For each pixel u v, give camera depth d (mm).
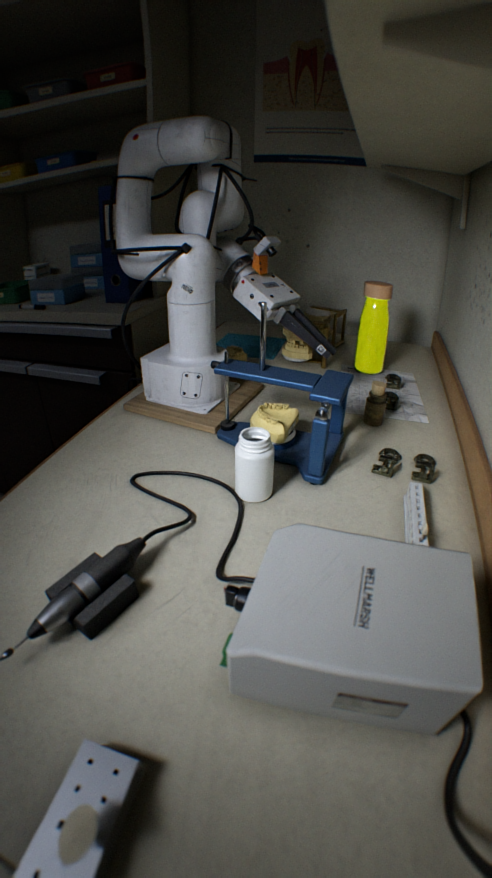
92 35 850
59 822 182
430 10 176
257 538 443
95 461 564
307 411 705
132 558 373
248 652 233
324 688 230
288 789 216
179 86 864
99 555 379
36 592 358
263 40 807
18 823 197
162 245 582
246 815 203
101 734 243
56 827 180
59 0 738
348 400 744
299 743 246
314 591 271
